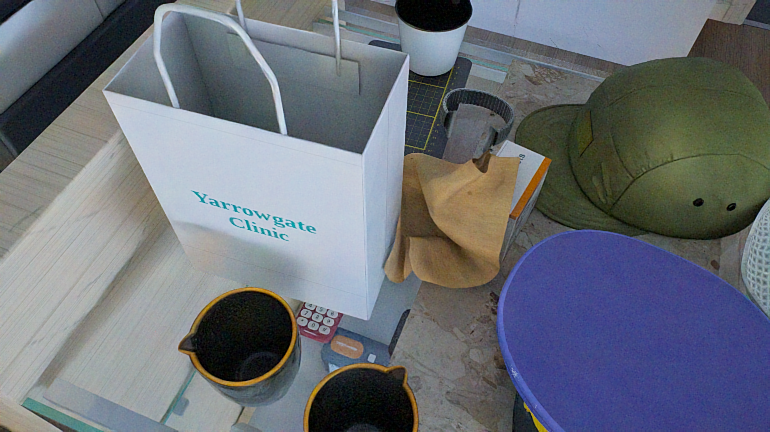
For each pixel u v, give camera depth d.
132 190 0.525
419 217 0.549
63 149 0.472
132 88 0.383
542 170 0.514
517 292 0.456
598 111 0.563
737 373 0.435
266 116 0.477
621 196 0.542
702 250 0.558
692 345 0.447
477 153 0.624
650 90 0.523
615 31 2.002
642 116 0.515
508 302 0.445
